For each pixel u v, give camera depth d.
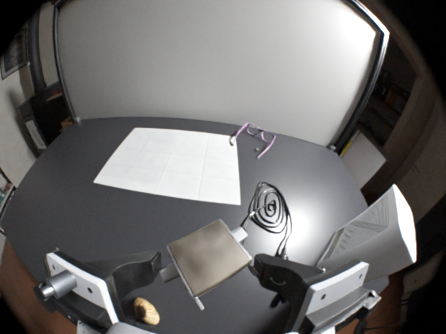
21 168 0.663
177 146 0.452
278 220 0.307
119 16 0.220
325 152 0.574
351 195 0.396
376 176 0.785
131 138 0.462
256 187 0.373
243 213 0.316
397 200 0.102
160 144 0.451
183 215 0.297
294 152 0.518
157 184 0.343
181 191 0.338
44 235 0.175
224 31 0.314
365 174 0.845
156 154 0.416
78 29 0.188
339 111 0.456
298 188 0.387
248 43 0.340
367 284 0.165
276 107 0.514
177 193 0.333
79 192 0.286
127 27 0.269
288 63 0.369
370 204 1.377
